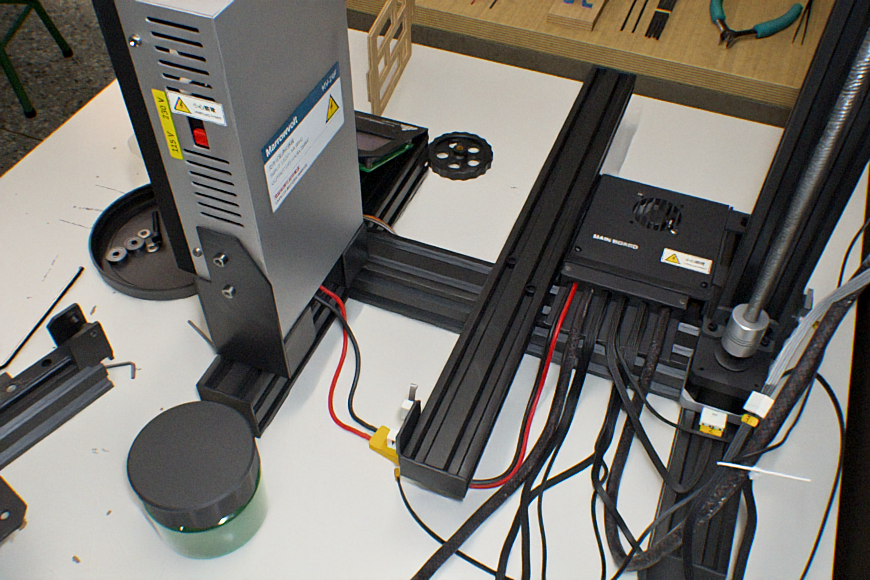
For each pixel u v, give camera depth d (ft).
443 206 2.295
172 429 1.557
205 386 1.711
